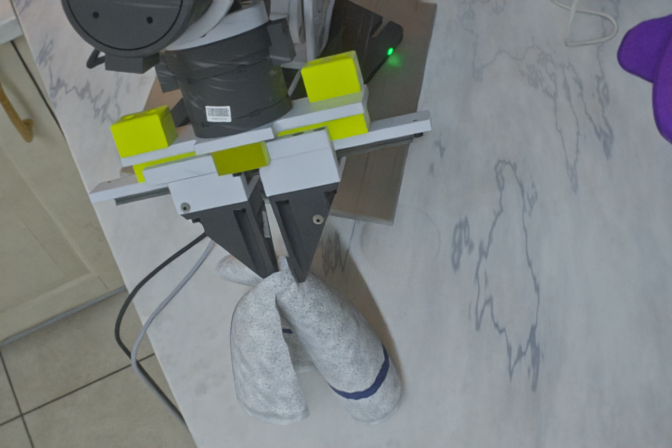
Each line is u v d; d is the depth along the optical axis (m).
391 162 0.729
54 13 0.831
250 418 0.646
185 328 0.680
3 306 1.383
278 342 0.519
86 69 0.798
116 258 0.710
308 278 0.522
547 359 0.658
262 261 0.503
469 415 0.641
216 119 0.452
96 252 1.374
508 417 0.640
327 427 0.641
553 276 0.689
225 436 0.641
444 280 0.691
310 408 0.648
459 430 0.637
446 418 0.641
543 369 0.655
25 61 0.946
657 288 0.681
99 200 0.498
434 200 0.723
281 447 0.636
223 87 0.444
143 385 1.582
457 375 0.656
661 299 0.677
